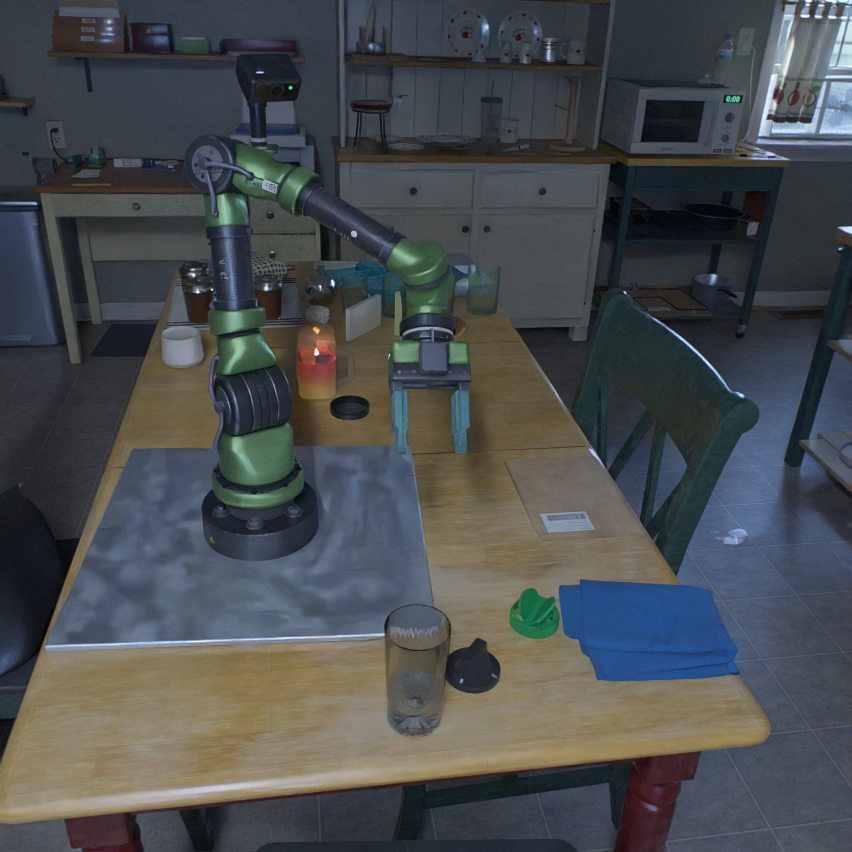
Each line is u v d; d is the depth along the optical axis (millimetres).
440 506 1338
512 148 3589
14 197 3433
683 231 3821
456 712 963
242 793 874
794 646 2177
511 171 3531
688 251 4306
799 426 2916
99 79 3517
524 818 1701
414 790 1477
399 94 3715
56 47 3288
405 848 1131
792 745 1891
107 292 3948
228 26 3497
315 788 885
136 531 1232
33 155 3618
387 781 898
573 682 1012
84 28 3307
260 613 1084
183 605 1093
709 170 3632
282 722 941
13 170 3634
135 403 1613
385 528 1261
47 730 920
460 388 999
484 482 1406
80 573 1142
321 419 1583
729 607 2305
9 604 1352
